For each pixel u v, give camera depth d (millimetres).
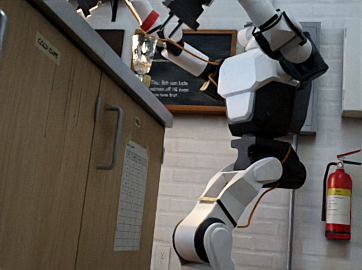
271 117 1852
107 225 1198
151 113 1480
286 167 1942
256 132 1877
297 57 1633
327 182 2451
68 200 995
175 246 1732
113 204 1229
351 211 2479
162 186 2696
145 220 1482
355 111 2462
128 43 2920
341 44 2670
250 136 1894
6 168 784
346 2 2714
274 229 2533
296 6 2765
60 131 949
